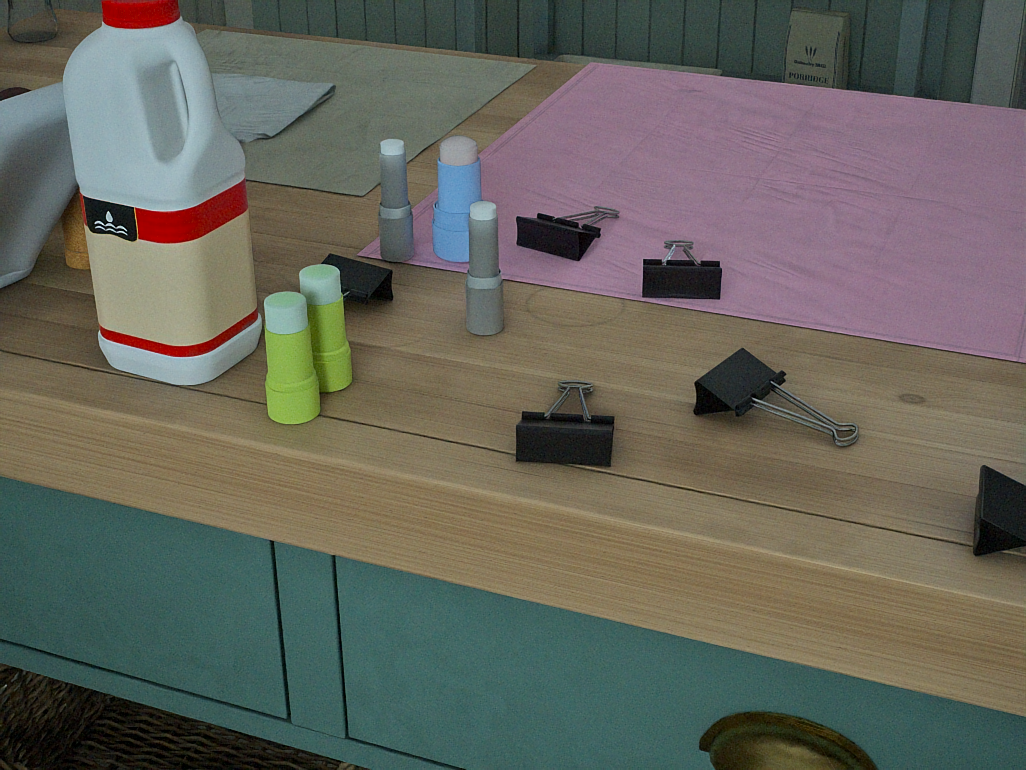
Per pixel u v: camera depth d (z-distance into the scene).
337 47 1.530
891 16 3.637
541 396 0.888
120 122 0.834
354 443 0.842
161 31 0.827
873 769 0.822
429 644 0.908
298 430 0.855
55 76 1.454
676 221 1.118
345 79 1.433
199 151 0.844
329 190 1.178
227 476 0.861
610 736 0.887
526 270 1.042
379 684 0.940
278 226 1.118
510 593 0.820
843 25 3.406
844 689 0.809
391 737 0.957
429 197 1.164
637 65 3.751
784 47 3.483
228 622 0.966
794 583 0.748
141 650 1.011
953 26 3.593
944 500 0.786
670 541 0.765
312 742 0.987
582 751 0.900
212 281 0.881
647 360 0.927
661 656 0.846
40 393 0.895
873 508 0.780
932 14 3.518
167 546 0.956
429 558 0.831
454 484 0.804
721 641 0.781
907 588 0.725
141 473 0.886
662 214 1.130
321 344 0.880
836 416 0.864
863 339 0.949
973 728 0.789
